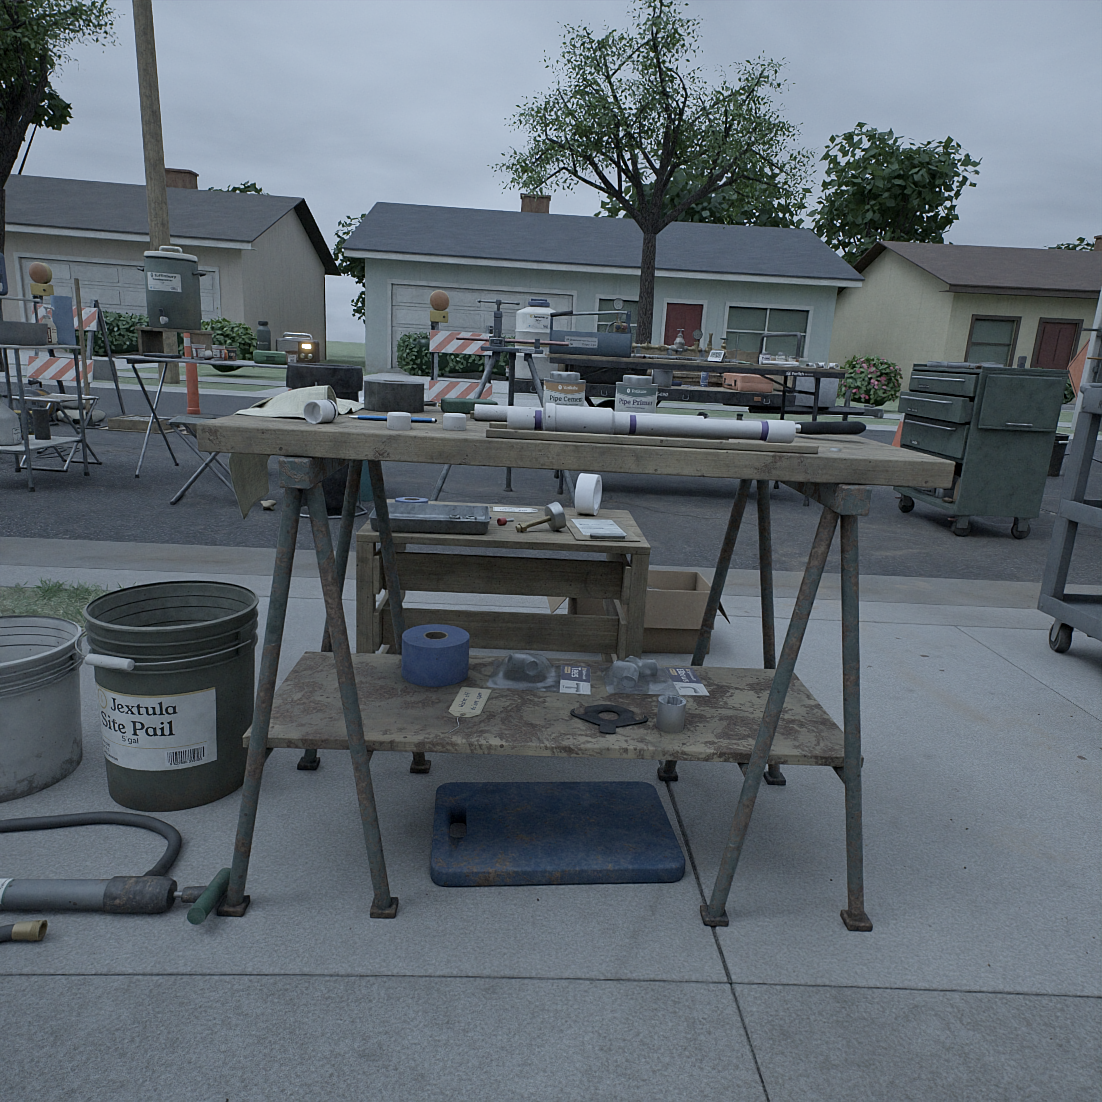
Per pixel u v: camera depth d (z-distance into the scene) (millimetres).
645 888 1385
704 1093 1016
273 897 1316
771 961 1239
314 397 1258
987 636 2804
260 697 1191
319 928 1253
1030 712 2201
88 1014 1086
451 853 1392
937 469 1127
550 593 1887
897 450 1236
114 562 3149
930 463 1125
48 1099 970
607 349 4924
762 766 1247
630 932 1280
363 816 1244
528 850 1411
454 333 7792
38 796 1563
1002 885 1459
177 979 1147
